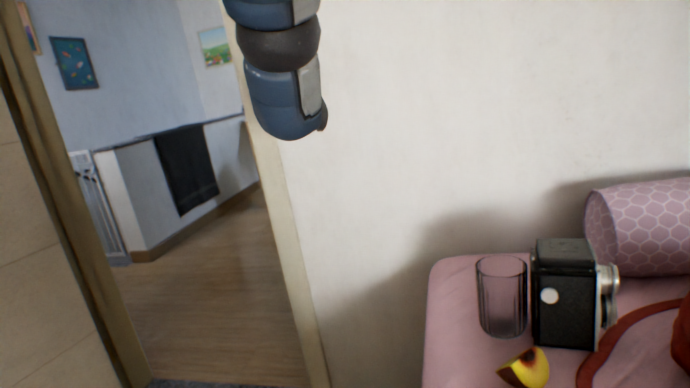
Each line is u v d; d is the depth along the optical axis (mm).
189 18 4789
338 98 780
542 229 770
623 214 558
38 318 1018
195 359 1492
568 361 464
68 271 1097
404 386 977
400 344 938
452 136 752
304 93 89
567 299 459
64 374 1071
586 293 449
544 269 463
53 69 3132
